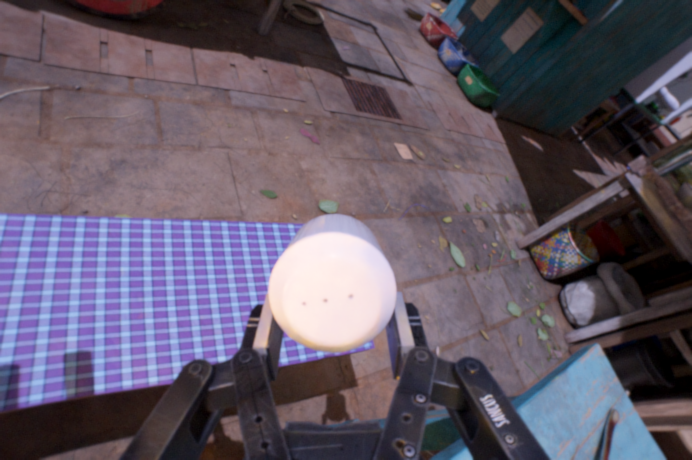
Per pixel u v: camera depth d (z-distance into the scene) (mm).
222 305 478
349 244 139
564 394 302
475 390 114
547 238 1787
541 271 1827
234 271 513
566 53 2256
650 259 2130
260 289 520
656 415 1341
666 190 1271
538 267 1840
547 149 3122
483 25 2745
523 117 2902
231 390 124
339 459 95
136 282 432
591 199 1531
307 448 98
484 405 108
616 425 320
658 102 3846
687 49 3172
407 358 128
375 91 1913
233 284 502
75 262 403
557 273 1761
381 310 140
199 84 1262
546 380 314
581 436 285
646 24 2238
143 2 1190
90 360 362
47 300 368
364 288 137
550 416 277
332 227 154
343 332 140
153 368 393
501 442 97
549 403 285
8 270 362
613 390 350
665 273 2688
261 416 101
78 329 371
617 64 2581
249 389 115
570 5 1936
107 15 1182
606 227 2213
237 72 1409
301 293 137
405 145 1770
